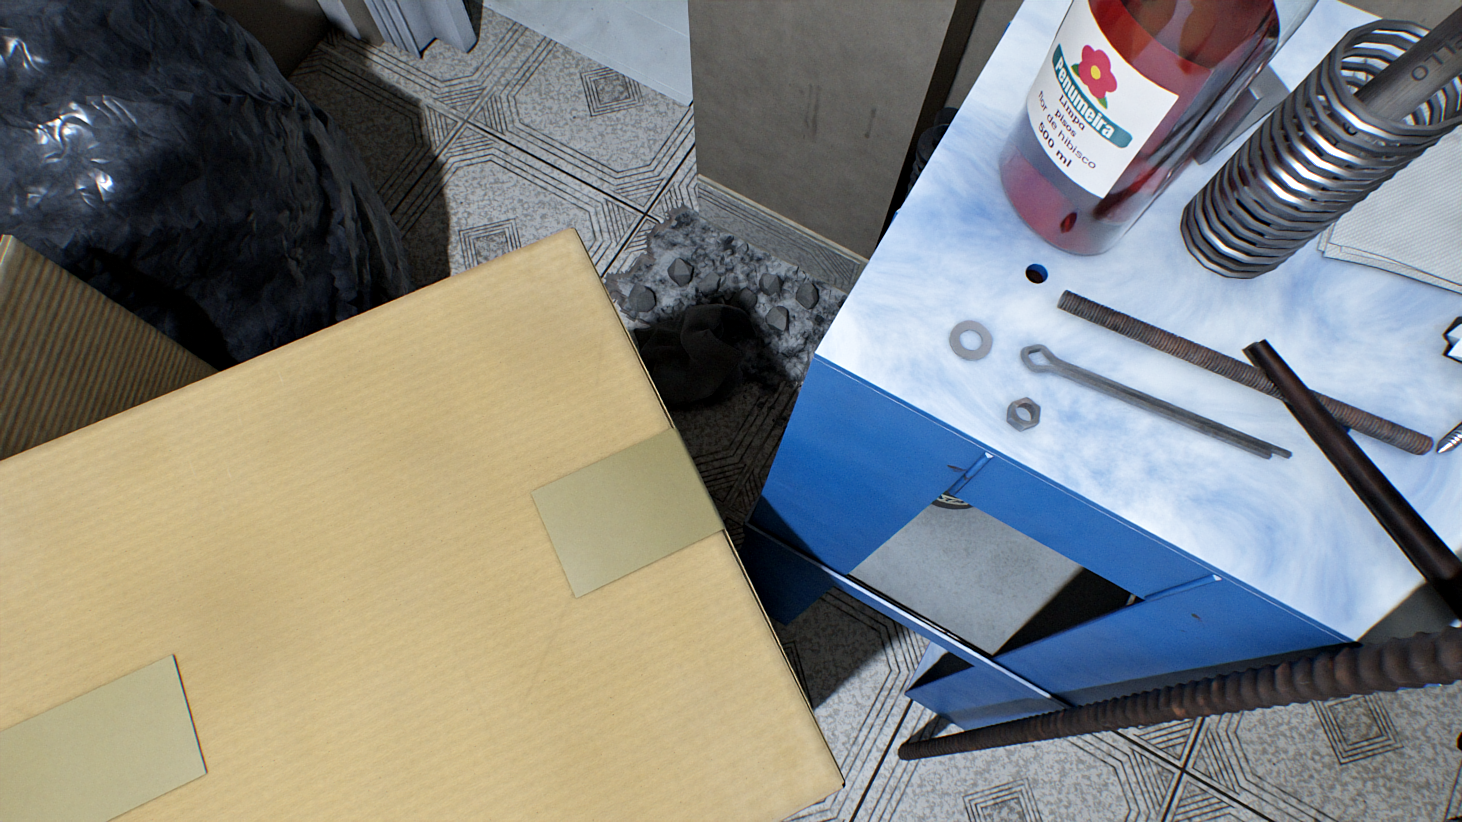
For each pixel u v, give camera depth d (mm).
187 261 748
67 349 636
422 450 531
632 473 526
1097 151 351
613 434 535
